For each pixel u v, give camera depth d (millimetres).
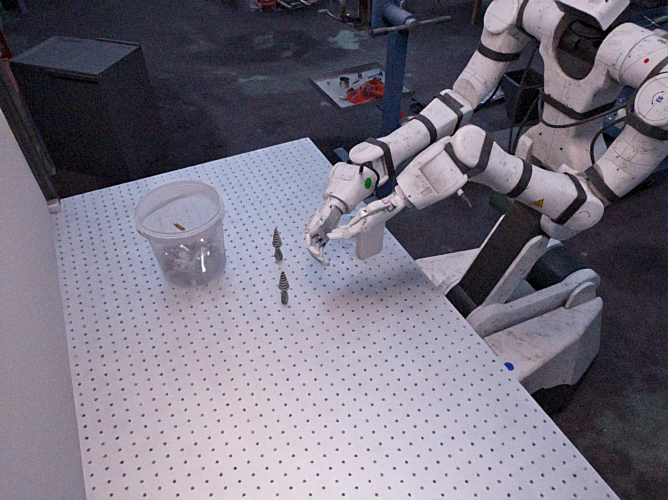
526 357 1473
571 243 2389
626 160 986
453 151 973
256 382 1021
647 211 2568
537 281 1715
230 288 1208
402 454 915
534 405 987
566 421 1730
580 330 1549
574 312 1598
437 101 1330
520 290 1717
